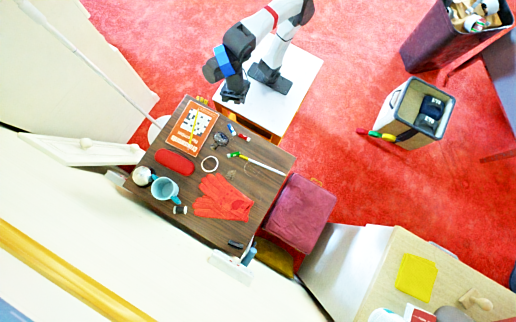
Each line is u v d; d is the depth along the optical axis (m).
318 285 1.165
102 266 0.409
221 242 0.979
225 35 0.696
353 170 1.722
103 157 1.142
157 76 1.772
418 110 1.620
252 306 0.636
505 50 1.485
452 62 1.951
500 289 0.794
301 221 1.331
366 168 1.731
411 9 2.029
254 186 1.031
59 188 0.644
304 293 1.225
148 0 1.893
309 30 1.927
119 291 0.371
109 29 1.824
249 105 1.120
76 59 1.018
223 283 0.679
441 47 1.560
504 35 1.480
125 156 1.340
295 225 1.326
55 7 0.847
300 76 1.165
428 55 1.663
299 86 1.155
